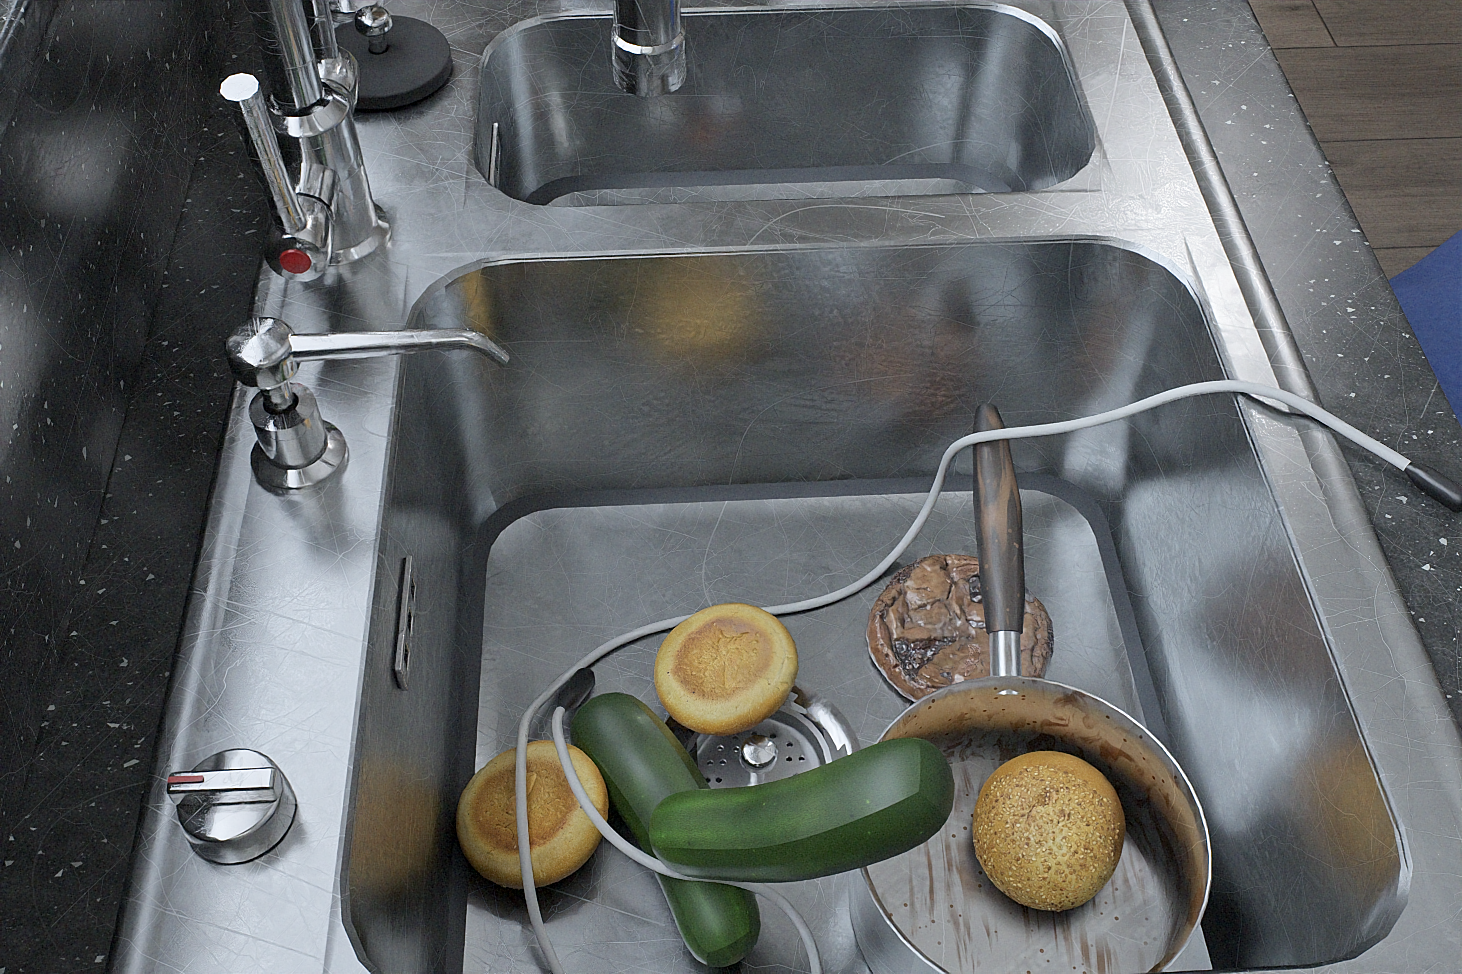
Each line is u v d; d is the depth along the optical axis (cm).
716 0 86.1
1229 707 67.9
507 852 68.8
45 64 58.2
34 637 55.0
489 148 82.4
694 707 74.1
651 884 71.4
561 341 76.5
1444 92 231.3
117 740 55.0
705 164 93.6
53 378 57.7
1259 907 65.1
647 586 82.7
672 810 65.5
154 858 51.6
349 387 66.3
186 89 75.6
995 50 88.1
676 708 74.5
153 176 70.1
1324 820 58.6
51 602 56.7
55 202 58.6
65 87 60.1
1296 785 61.1
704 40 87.0
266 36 62.4
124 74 66.8
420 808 65.2
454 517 78.6
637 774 70.3
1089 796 68.8
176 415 65.5
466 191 75.0
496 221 73.5
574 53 87.2
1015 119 90.3
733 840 62.9
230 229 73.4
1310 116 227.2
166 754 54.2
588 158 92.9
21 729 53.6
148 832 52.3
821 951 69.3
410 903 61.9
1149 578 78.2
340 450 63.2
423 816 65.7
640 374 78.7
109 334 63.7
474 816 70.2
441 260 71.7
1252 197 75.3
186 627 57.8
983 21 87.0
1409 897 51.1
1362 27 242.5
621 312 75.2
